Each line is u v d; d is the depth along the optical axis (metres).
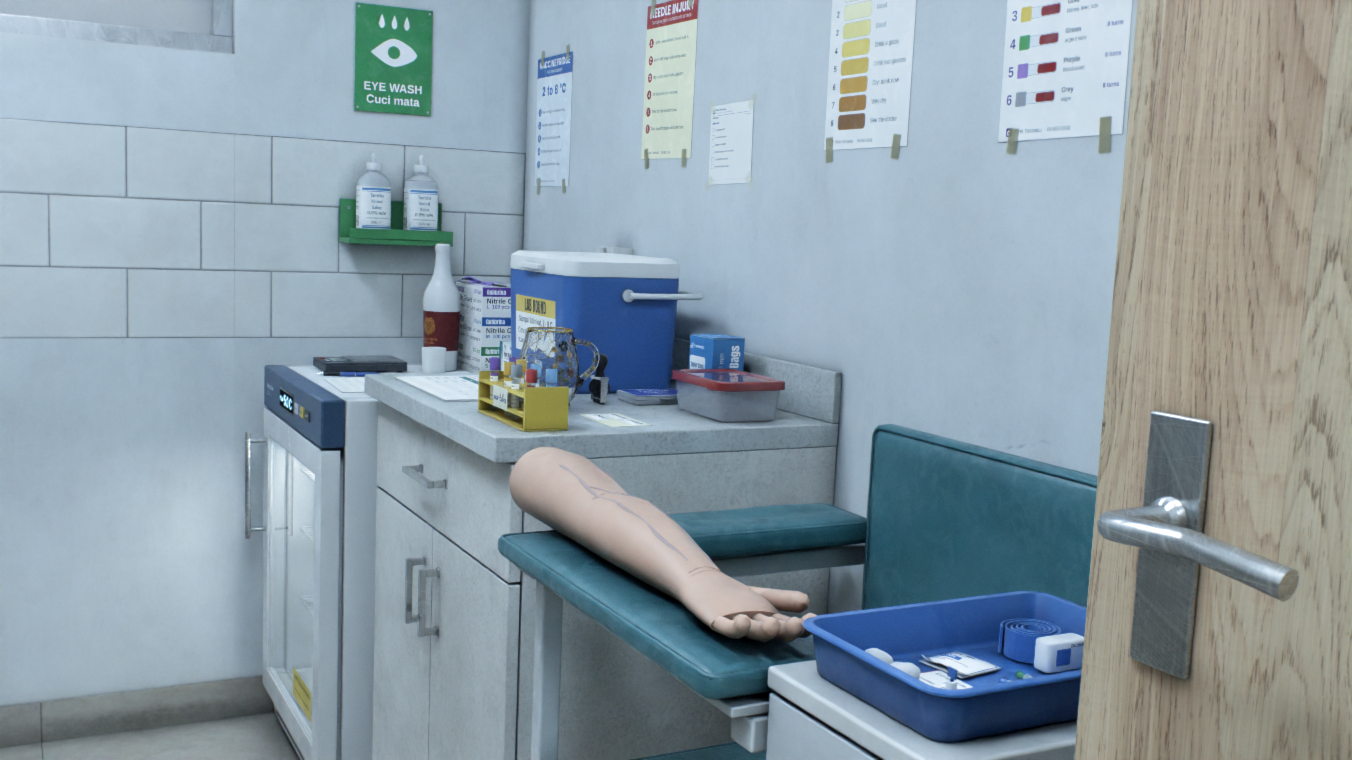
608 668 1.882
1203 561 0.658
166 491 2.885
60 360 2.752
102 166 2.742
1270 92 0.692
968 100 1.738
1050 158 1.606
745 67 2.247
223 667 2.992
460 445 1.966
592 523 1.415
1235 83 0.711
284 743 2.877
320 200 2.959
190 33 2.816
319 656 2.454
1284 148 0.685
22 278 2.699
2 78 2.636
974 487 1.587
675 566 1.287
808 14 2.072
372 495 2.461
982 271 1.720
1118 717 0.793
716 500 1.930
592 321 2.207
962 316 1.757
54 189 2.706
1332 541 0.664
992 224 1.701
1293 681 0.686
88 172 2.731
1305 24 0.672
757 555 1.747
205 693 2.973
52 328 2.737
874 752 0.992
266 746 2.857
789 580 2.010
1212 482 0.729
